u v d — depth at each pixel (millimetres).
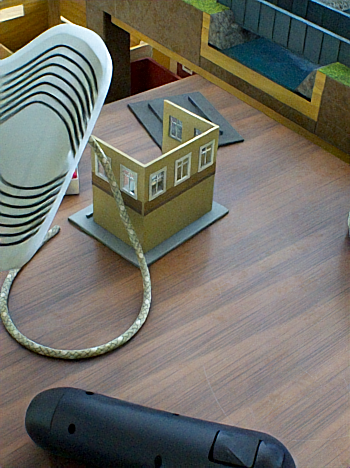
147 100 662
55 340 435
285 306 467
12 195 252
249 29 705
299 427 395
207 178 513
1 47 1558
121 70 1024
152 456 340
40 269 482
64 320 448
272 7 670
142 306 453
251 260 501
